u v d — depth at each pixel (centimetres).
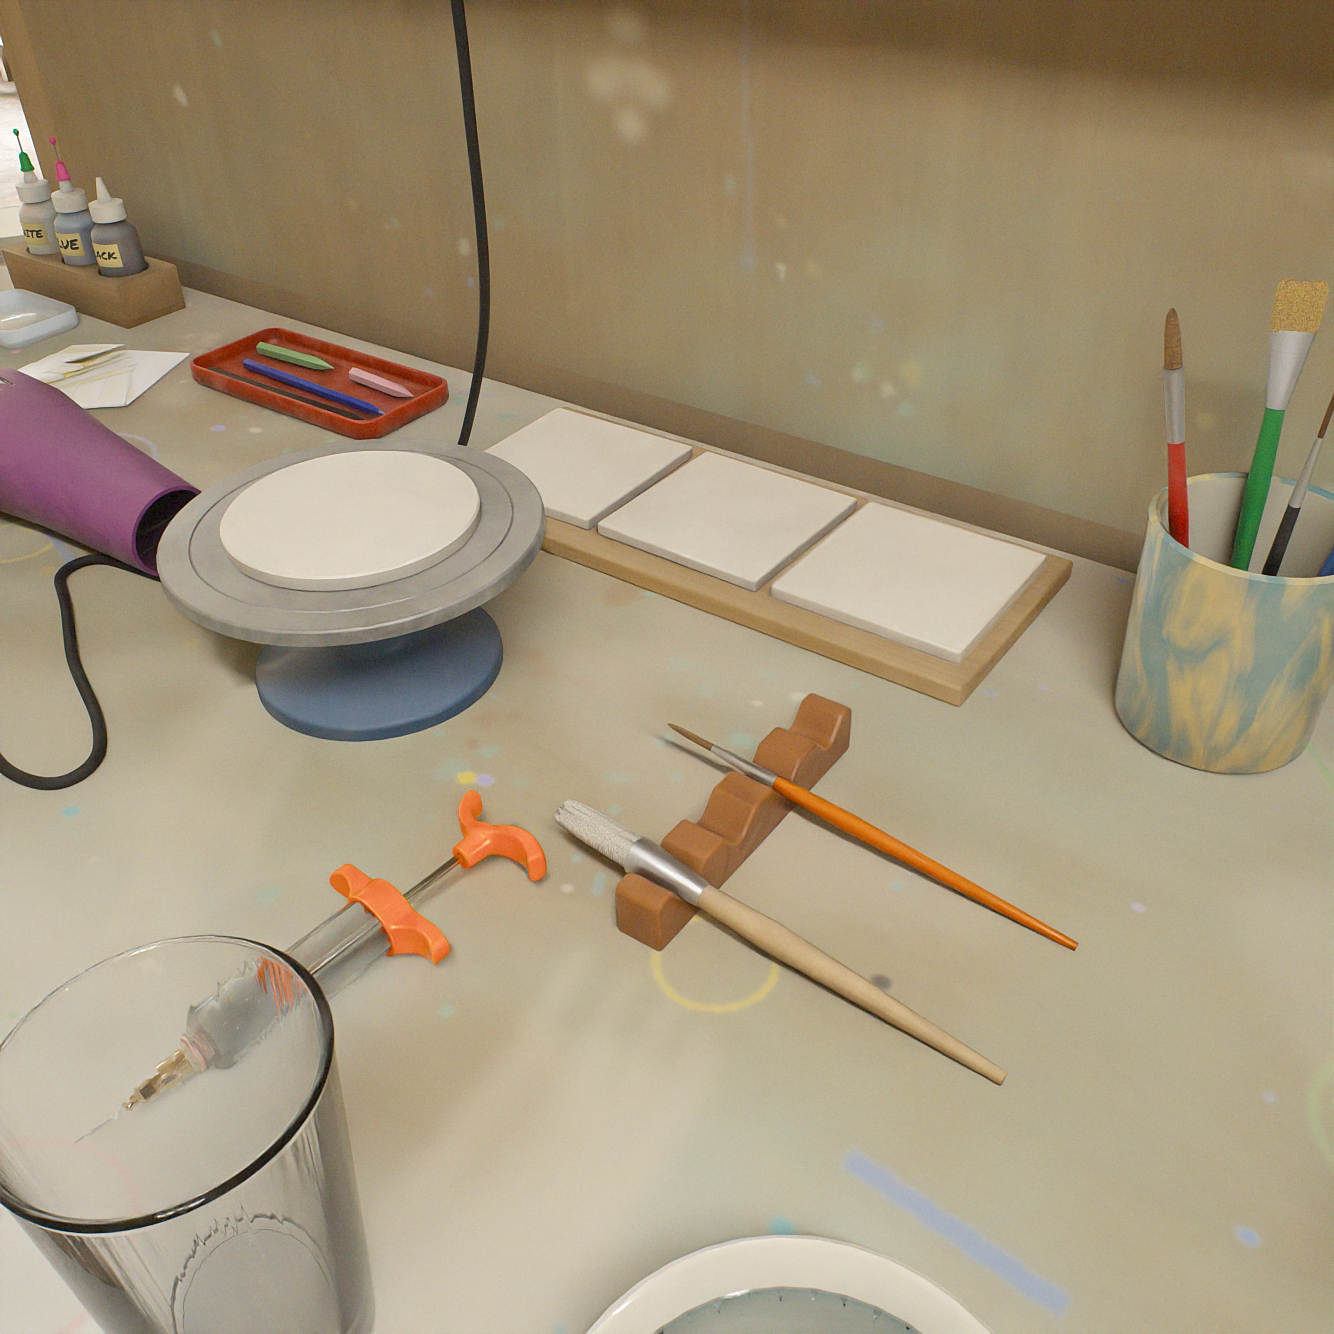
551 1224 41.5
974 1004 48.2
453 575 57.4
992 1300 39.2
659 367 85.3
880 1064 46.1
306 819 57.0
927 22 64.0
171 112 101.6
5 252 108.9
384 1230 41.4
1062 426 70.5
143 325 104.3
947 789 57.7
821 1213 41.6
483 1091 45.6
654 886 49.8
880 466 78.9
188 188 105.2
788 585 67.8
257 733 61.9
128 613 70.5
